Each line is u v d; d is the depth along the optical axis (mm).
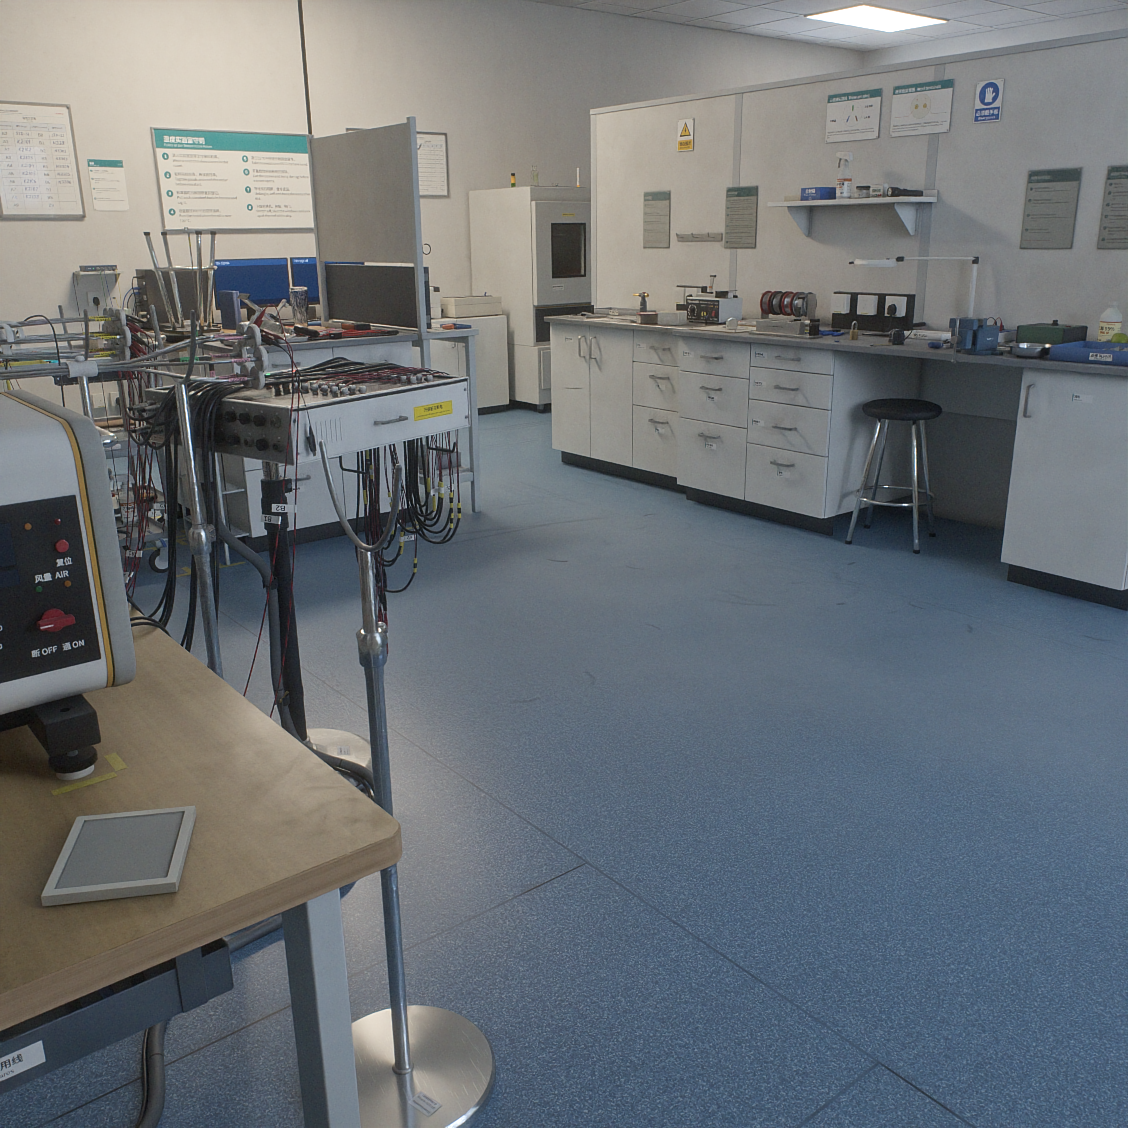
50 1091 1669
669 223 5899
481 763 2685
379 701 1466
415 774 2635
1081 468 3640
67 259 6395
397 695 3090
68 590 1014
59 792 1024
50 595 1005
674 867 2234
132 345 2402
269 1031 1788
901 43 10042
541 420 7618
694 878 2195
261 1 6762
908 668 3230
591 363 5721
